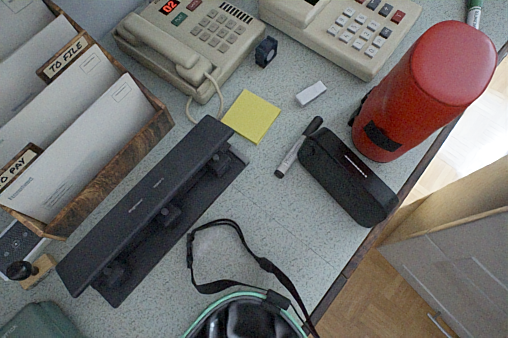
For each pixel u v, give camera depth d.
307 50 0.596
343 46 0.557
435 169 1.317
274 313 0.281
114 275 0.431
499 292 0.755
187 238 0.474
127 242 0.405
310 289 0.468
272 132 0.547
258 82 0.577
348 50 0.554
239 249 0.488
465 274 0.821
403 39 0.600
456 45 0.373
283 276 0.437
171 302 0.466
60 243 0.495
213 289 0.355
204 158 0.436
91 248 0.411
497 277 0.733
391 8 0.573
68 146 0.442
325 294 0.467
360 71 0.551
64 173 0.458
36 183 0.432
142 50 0.559
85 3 0.558
